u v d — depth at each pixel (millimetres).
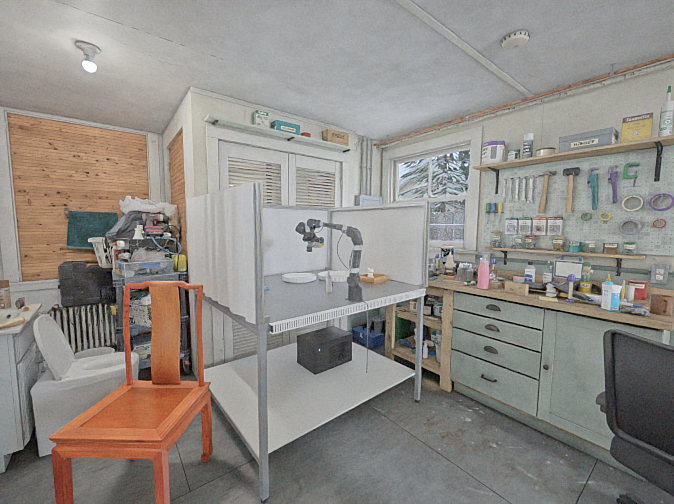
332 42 1649
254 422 1648
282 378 2125
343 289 2051
